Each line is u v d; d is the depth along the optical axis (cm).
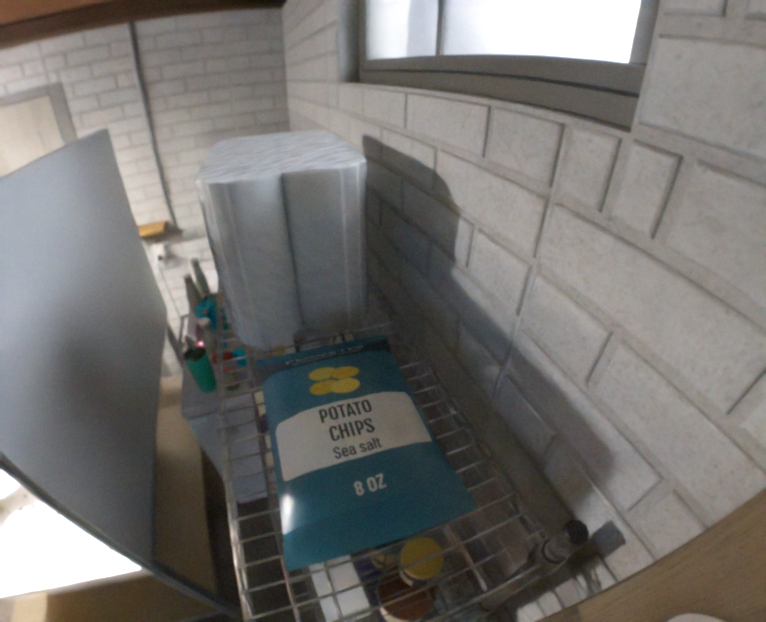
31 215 59.1
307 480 34.0
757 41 12.3
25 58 107.5
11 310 49.4
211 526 164.1
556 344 34.9
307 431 37.8
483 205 41.2
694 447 21.5
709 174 17.2
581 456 34.3
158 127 155.1
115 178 114.9
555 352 35.8
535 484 42.4
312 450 36.3
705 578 17.4
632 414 26.9
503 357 44.8
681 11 15.1
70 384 65.4
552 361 36.2
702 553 17.7
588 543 34.4
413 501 33.9
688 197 18.9
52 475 50.4
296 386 43.5
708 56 14.7
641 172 21.7
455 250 50.0
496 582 58.4
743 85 13.6
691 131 17.4
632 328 25.7
